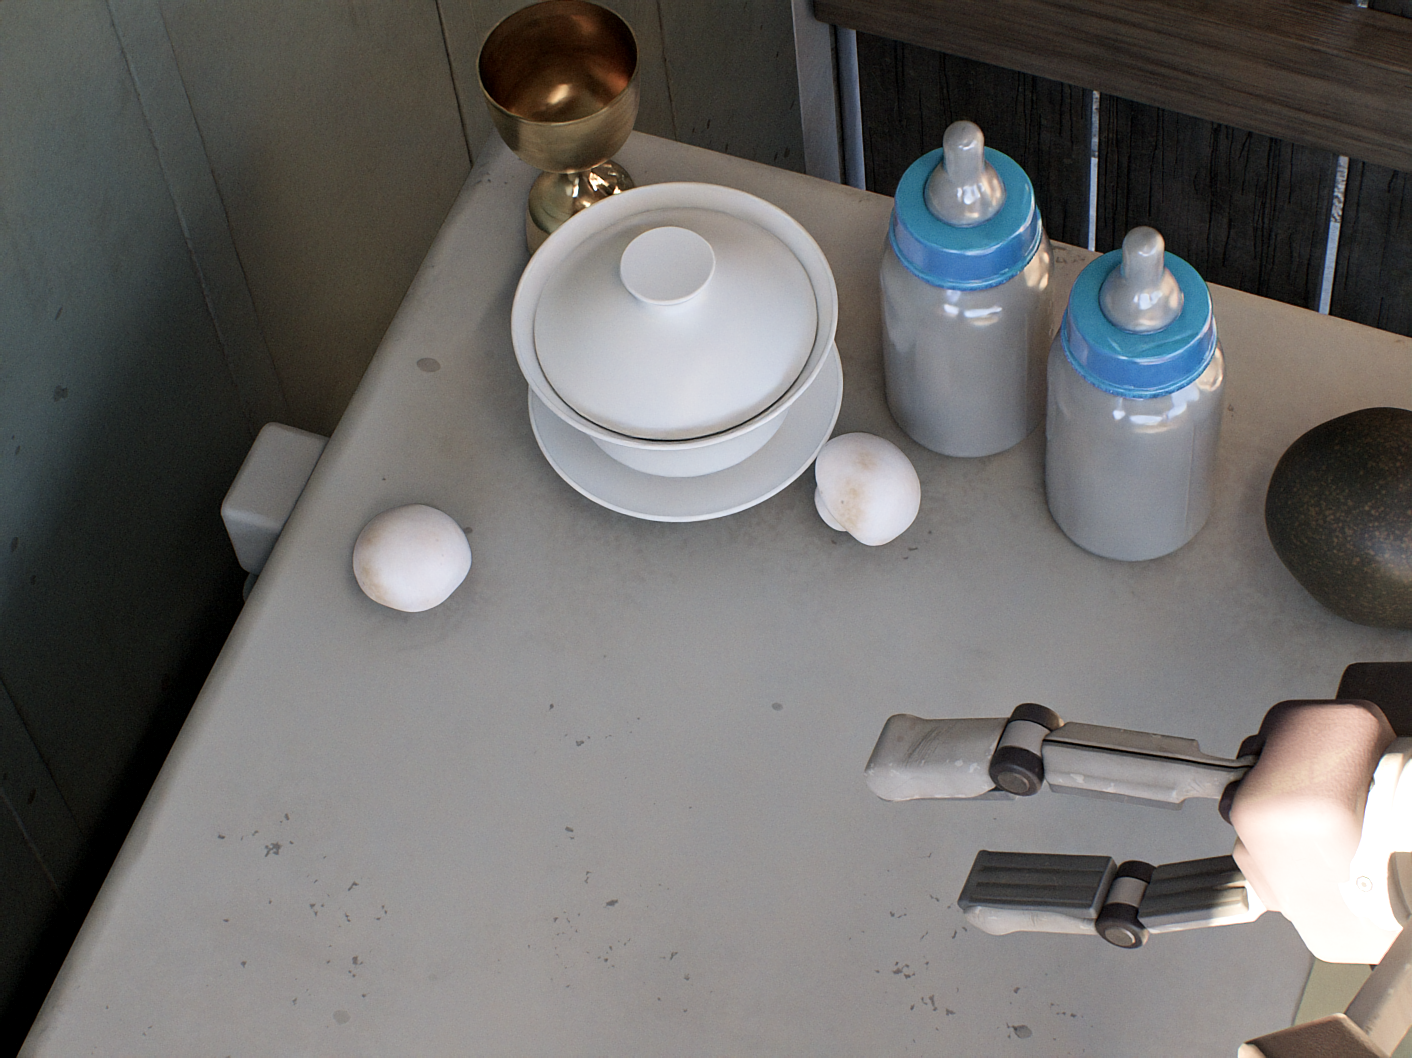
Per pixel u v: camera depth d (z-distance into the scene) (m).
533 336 1.010
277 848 0.990
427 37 1.319
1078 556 1.022
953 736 0.708
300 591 1.037
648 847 0.981
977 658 1.006
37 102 1.023
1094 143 2.174
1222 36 1.723
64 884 1.205
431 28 1.321
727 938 0.963
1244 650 1.000
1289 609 1.006
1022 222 0.962
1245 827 0.659
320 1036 0.956
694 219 1.016
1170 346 0.935
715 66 1.706
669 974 0.959
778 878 0.972
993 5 1.774
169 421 1.188
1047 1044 0.938
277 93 1.196
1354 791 0.651
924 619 1.015
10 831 1.152
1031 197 0.966
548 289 1.015
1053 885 0.737
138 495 1.180
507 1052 0.949
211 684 1.024
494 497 1.050
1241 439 1.040
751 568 1.029
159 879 0.987
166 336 1.165
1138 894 0.728
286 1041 0.956
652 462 1.009
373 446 1.064
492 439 1.062
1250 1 1.721
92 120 1.063
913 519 1.019
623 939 0.966
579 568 1.034
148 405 1.167
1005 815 0.977
